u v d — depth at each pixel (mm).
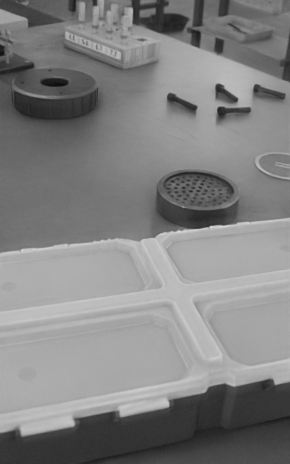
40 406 351
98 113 827
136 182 676
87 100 813
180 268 470
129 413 354
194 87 933
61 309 405
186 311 412
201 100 890
